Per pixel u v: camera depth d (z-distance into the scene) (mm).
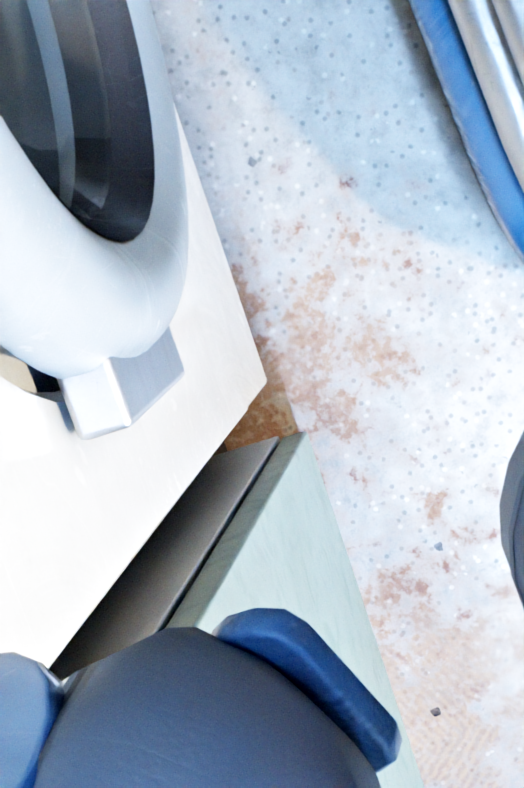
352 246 1094
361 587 1177
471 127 927
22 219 557
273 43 1059
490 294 1087
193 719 77
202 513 890
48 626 596
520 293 1083
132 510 733
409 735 1210
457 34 907
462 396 1115
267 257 1108
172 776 75
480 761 1206
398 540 1159
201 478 994
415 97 1053
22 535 595
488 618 1166
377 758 87
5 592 565
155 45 820
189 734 76
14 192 550
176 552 818
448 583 1163
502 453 1123
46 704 82
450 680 1188
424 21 917
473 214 1072
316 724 79
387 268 1095
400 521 1154
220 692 78
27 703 83
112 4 808
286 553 883
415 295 1097
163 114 804
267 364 1133
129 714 77
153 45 819
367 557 1168
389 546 1162
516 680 1178
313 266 1104
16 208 553
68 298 597
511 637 1168
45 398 665
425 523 1151
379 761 87
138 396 682
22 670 86
